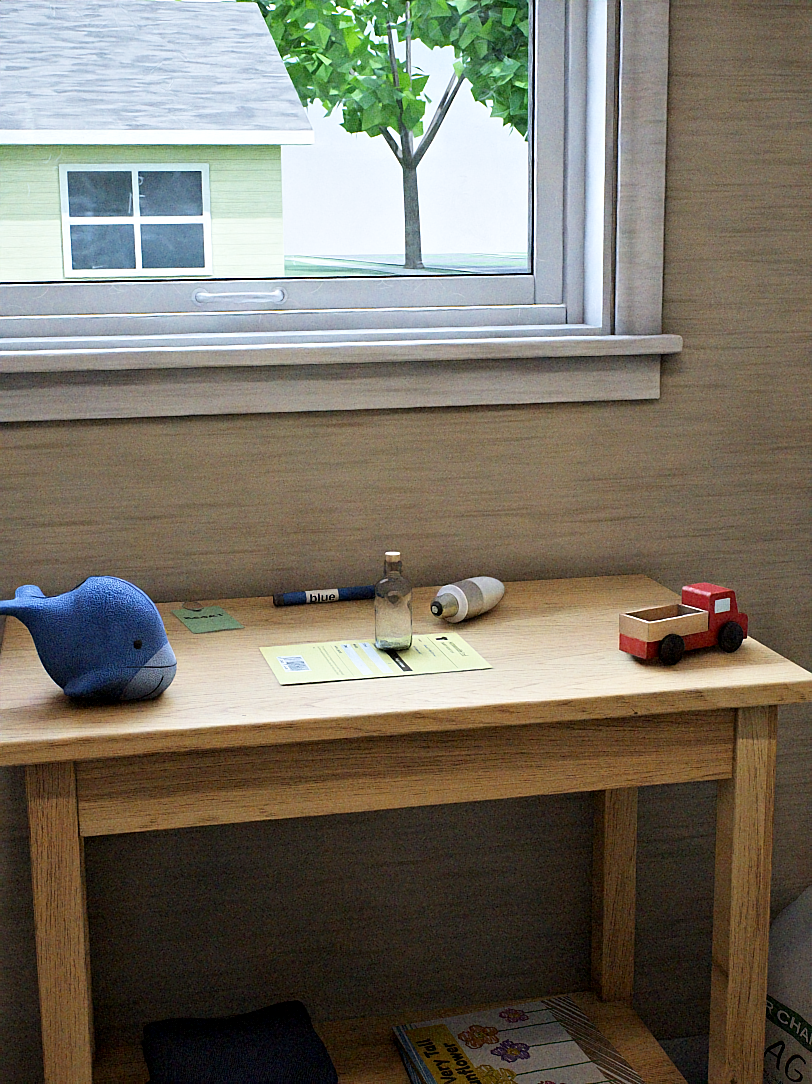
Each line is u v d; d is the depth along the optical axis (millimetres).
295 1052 1614
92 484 1784
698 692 1454
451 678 1494
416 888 1975
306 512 1845
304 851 1932
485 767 1462
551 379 1864
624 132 1827
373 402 1823
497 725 1417
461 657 1563
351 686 1471
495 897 2001
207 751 1400
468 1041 1844
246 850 1915
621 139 1828
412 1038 1853
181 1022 1724
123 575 1813
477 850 1982
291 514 1842
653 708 1448
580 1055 1811
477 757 1458
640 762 1496
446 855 1974
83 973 1411
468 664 1538
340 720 1383
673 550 1957
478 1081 1758
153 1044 1671
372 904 1966
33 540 1783
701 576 1973
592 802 2004
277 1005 1760
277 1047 1619
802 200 1901
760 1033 1581
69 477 1777
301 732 1378
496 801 1974
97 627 1395
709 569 1973
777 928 1916
